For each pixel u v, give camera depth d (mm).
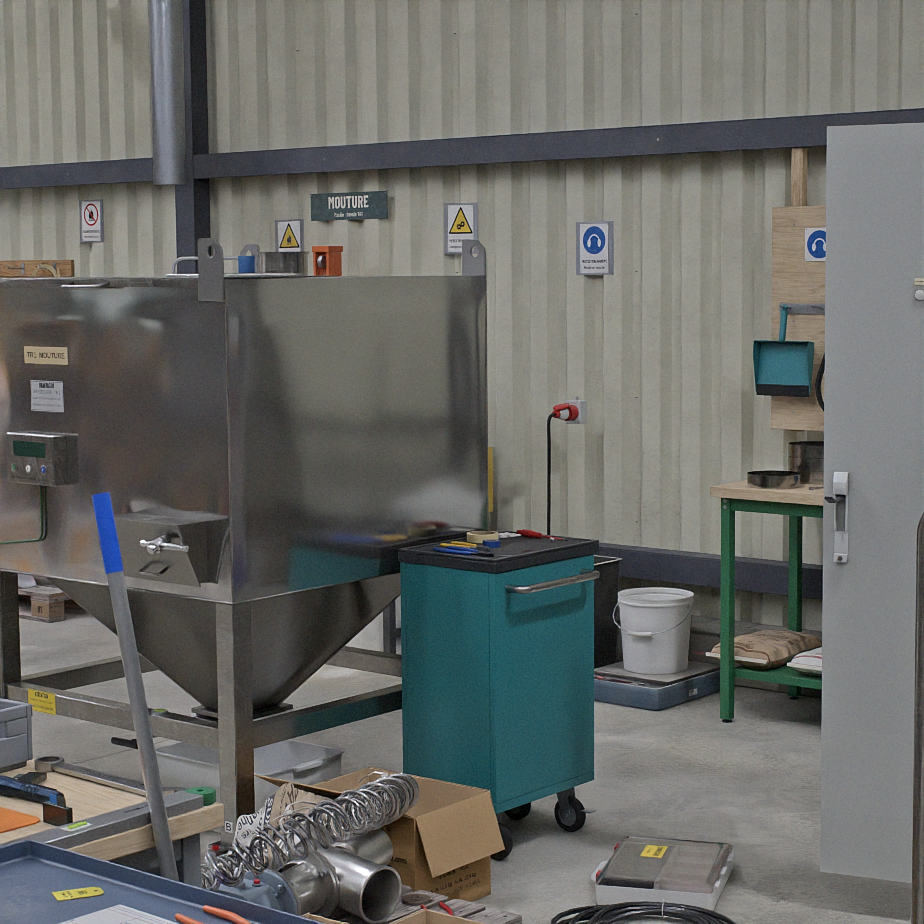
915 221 4973
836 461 5122
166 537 5323
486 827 5336
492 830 5351
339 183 9401
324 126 9477
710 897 5233
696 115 8085
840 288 5074
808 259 7674
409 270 9162
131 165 10178
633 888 5284
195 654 5906
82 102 10603
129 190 10393
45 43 10715
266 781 5884
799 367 7690
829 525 5146
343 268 9431
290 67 9572
